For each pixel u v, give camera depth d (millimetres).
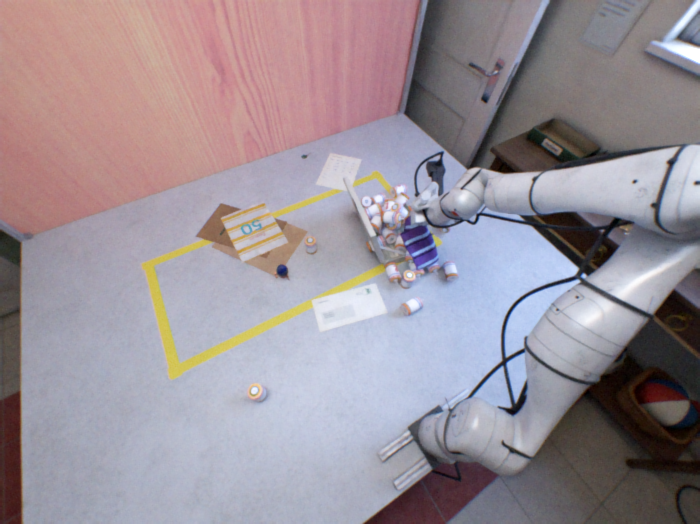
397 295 950
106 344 839
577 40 1129
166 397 771
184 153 1097
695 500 1316
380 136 1392
